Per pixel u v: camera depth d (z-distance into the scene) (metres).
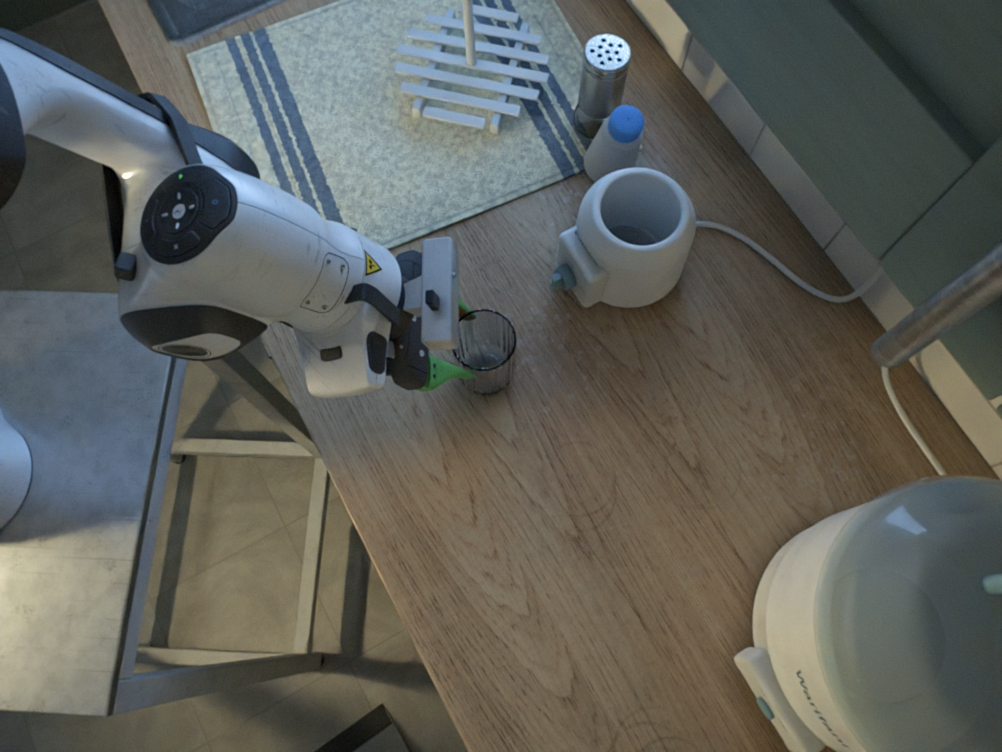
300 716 1.555
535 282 0.868
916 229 0.278
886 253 0.301
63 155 2.000
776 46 0.299
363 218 0.892
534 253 0.880
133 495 0.805
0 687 0.743
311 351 0.585
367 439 0.810
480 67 0.932
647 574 0.763
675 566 0.765
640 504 0.786
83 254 1.903
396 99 0.946
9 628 0.762
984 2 0.219
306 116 0.939
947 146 0.247
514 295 0.863
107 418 0.833
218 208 0.460
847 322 0.849
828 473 0.794
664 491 0.790
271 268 0.488
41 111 0.431
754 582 0.759
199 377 1.795
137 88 2.067
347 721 1.552
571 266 0.807
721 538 0.774
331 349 0.573
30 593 0.773
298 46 0.974
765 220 0.892
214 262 0.464
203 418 1.762
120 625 0.762
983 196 0.244
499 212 0.897
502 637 0.745
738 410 0.817
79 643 0.757
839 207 0.312
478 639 0.744
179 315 0.517
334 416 0.818
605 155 0.847
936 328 0.232
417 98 0.923
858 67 0.265
